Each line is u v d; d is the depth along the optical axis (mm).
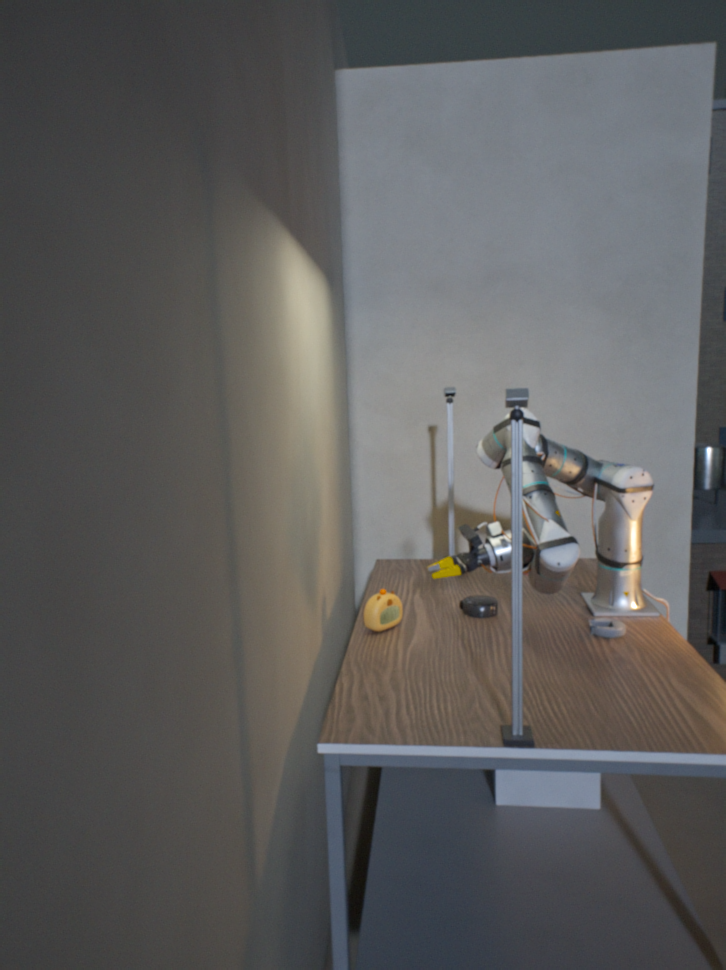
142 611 661
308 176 1928
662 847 1951
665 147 2793
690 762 1328
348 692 1618
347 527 2863
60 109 531
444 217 2879
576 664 1730
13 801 447
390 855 1947
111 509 598
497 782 2139
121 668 611
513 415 1284
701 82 2750
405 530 3101
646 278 2875
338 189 2839
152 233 714
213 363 925
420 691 1611
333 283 2539
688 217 2829
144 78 707
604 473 2069
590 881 1831
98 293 585
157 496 707
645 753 1334
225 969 923
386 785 2270
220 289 971
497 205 2861
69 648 520
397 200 2879
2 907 435
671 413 2956
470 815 2107
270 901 1208
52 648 496
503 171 2839
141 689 655
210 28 962
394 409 3017
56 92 526
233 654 992
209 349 908
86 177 570
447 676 1684
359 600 3165
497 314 2929
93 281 576
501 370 2966
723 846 2288
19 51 478
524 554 1823
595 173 2821
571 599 2209
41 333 492
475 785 2255
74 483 534
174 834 738
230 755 965
